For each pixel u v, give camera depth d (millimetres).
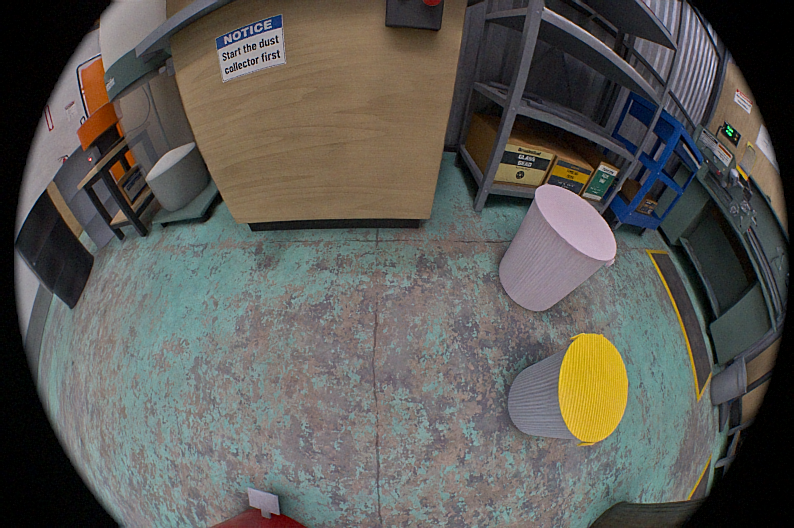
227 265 734
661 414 350
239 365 522
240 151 522
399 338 632
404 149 591
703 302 711
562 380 331
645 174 1213
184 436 322
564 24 298
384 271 770
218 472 291
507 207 1045
